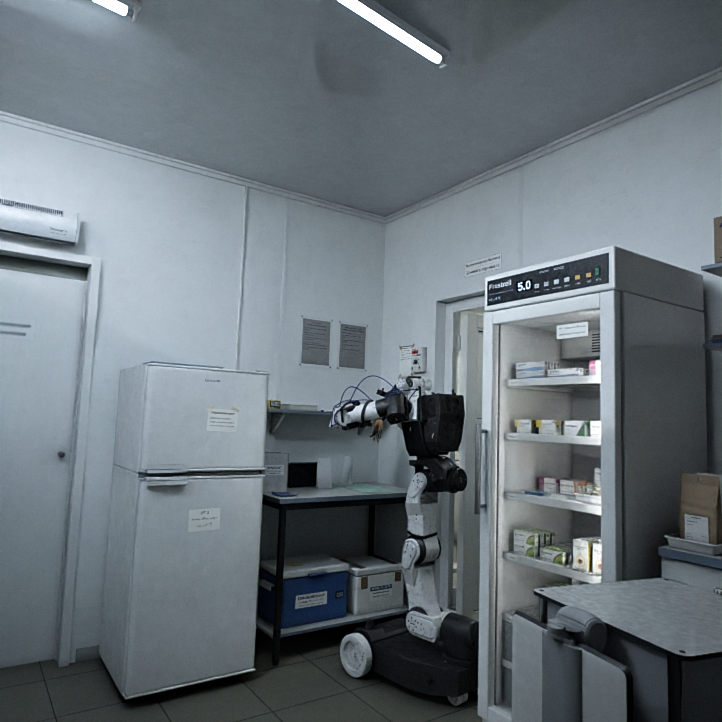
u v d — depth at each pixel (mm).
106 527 3091
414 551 2929
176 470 2652
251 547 2851
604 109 2707
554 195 3020
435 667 2663
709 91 2408
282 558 3070
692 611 1316
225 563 2774
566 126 2872
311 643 3328
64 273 3131
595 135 2845
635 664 1160
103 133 3117
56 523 3017
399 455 3904
